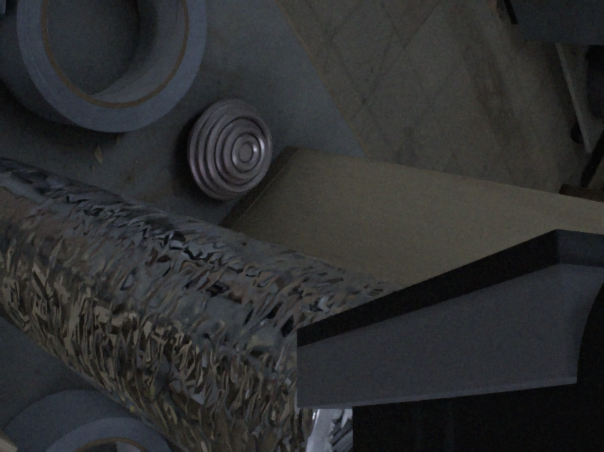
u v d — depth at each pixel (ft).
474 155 7.190
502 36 7.153
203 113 1.431
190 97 1.471
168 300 0.509
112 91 1.301
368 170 1.494
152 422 0.531
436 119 6.605
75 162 1.316
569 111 8.564
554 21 6.609
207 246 0.542
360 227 1.384
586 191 8.537
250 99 1.586
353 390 0.165
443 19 6.391
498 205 1.267
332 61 5.492
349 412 0.400
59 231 0.641
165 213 0.629
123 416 1.331
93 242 0.602
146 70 1.304
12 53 1.078
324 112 1.759
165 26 1.291
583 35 6.530
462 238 1.250
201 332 0.474
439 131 6.675
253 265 0.502
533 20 6.760
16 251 0.671
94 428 1.281
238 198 1.618
